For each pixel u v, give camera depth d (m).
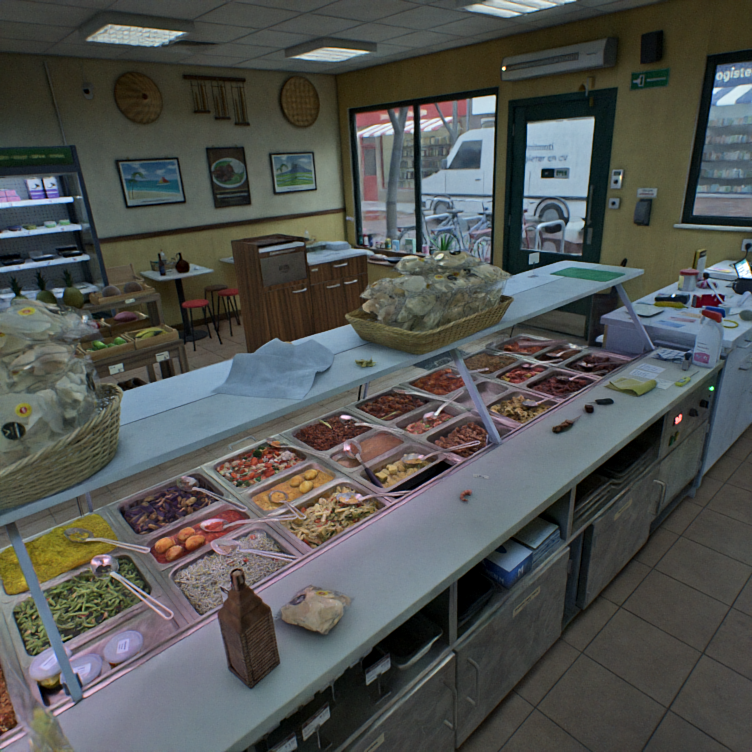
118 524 1.701
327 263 4.990
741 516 2.733
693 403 2.412
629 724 1.783
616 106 4.467
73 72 4.962
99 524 1.690
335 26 4.304
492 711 1.846
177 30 3.861
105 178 5.355
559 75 4.739
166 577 1.478
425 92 5.854
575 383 2.594
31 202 4.616
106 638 1.316
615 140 4.550
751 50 3.741
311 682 1.074
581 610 2.229
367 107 6.587
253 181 6.414
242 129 6.165
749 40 3.714
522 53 4.928
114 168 5.387
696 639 2.074
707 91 3.996
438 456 2.000
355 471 1.929
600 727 1.779
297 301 4.871
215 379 1.605
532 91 4.962
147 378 4.893
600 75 4.490
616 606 2.239
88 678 1.162
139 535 1.651
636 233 4.641
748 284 3.214
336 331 1.990
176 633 1.199
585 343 5.210
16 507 1.040
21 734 1.000
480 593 1.596
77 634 1.318
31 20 3.699
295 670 1.100
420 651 1.378
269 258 4.571
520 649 1.766
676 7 3.968
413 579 1.319
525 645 1.786
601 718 1.806
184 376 1.640
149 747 0.968
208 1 3.471
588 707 1.844
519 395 2.508
